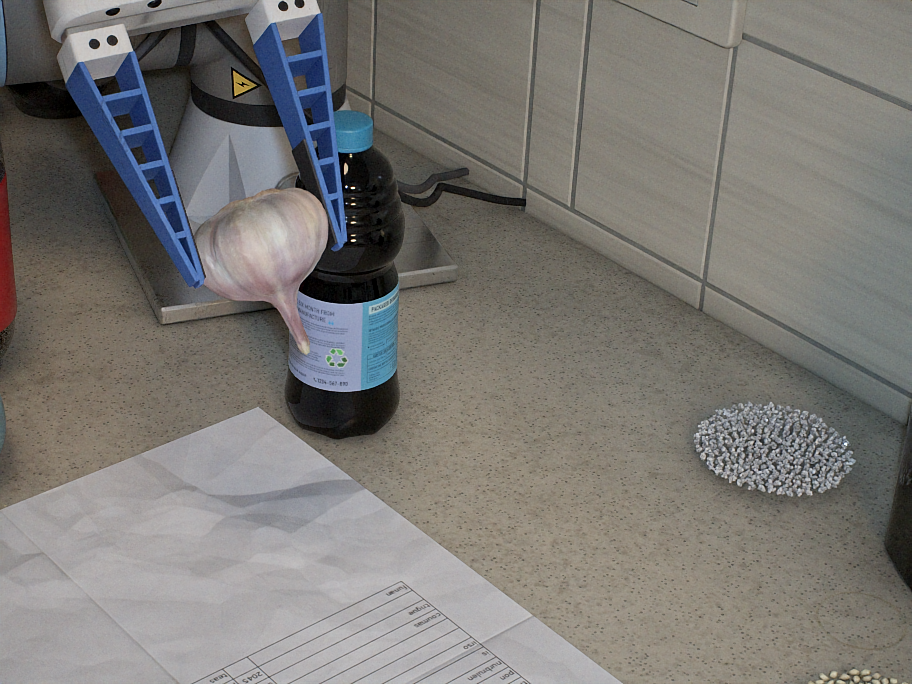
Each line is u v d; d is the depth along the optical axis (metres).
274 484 0.912
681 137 1.052
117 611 0.825
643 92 1.064
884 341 0.984
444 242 1.134
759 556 0.883
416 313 1.060
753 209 1.027
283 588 0.844
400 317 1.056
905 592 0.865
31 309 1.044
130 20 0.763
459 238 1.140
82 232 1.123
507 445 0.952
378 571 0.858
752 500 0.921
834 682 0.809
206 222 0.763
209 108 1.055
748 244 1.038
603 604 0.847
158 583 0.843
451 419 0.970
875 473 0.946
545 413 0.979
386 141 1.252
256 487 0.909
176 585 0.842
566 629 0.831
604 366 1.022
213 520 0.885
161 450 0.932
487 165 1.196
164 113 1.273
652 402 0.993
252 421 0.958
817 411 0.993
